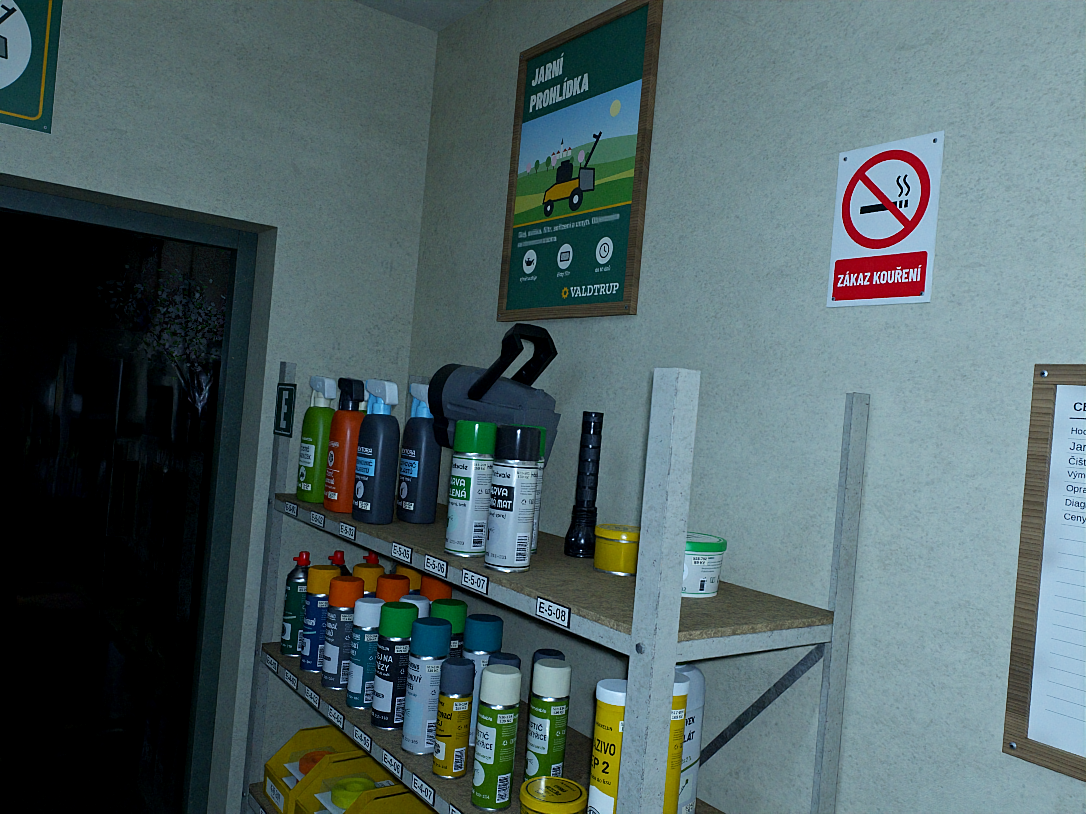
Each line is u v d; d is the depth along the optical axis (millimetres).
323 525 1640
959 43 1070
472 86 2020
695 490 1367
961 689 1010
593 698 1524
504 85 1908
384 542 1438
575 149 1667
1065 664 915
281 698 2023
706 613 1053
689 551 1139
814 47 1245
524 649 1697
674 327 1431
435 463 1608
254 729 1886
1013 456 982
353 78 2055
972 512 1015
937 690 1033
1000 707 973
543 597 1084
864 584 1119
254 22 1917
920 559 1061
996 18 1035
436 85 2163
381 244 2116
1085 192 942
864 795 1098
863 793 1099
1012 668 950
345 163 2054
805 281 1228
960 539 1024
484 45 1989
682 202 1437
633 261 1498
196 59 1851
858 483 1112
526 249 1776
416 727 1358
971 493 1017
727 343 1336
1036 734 932
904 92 1125
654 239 1485
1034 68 995
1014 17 1018
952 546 1031
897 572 1084
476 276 1943
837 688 1106
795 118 1263
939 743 1026
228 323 2061
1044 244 972
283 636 1811
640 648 925
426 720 1358
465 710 1287
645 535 937
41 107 1687
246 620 1967
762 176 1305
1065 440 931
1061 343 950
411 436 1611
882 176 1137
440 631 1363
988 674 987
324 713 1578
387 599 1679
